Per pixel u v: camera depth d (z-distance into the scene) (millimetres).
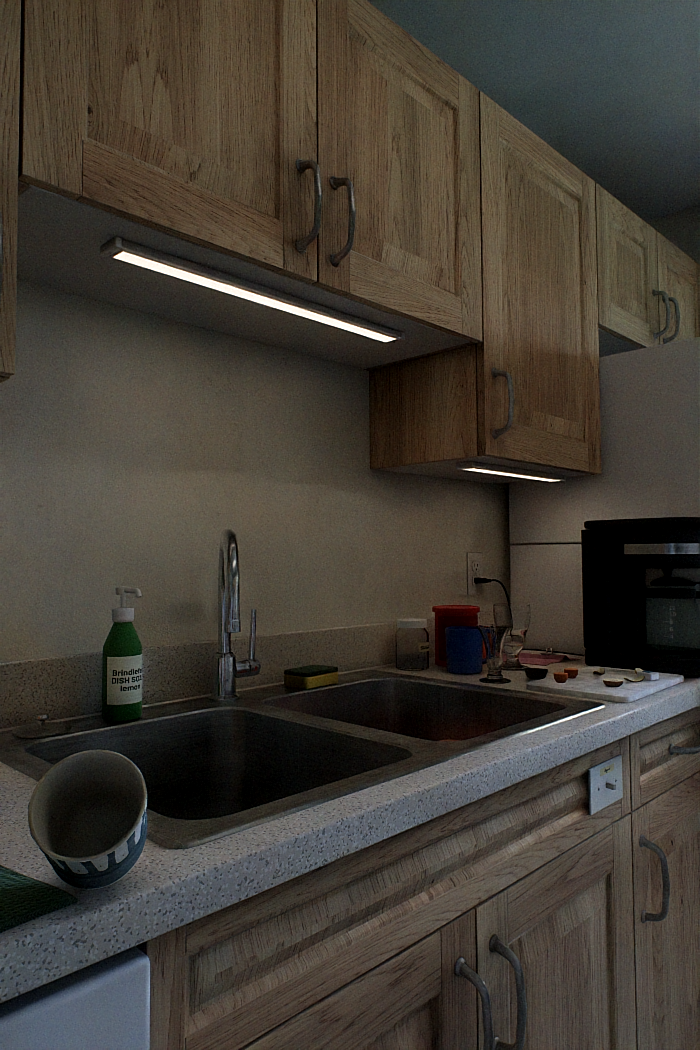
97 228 948
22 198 868
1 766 883
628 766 1223
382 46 1274
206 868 590
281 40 1105
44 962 493
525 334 1587
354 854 751
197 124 988
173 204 955
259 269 1087
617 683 1322
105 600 1205
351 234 1137
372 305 1249
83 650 1175
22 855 618
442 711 1410
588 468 1775
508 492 2104
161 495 1288
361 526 1655
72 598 1165
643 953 1237
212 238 998
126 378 1248
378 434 1662
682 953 1362
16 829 677
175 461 1311
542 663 1679
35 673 1098
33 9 831
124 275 1107
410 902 819
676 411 1722
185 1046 602
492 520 2039
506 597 2075
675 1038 1323
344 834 700
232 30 1038
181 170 974
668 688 1367
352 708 1435
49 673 1113
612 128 2151
